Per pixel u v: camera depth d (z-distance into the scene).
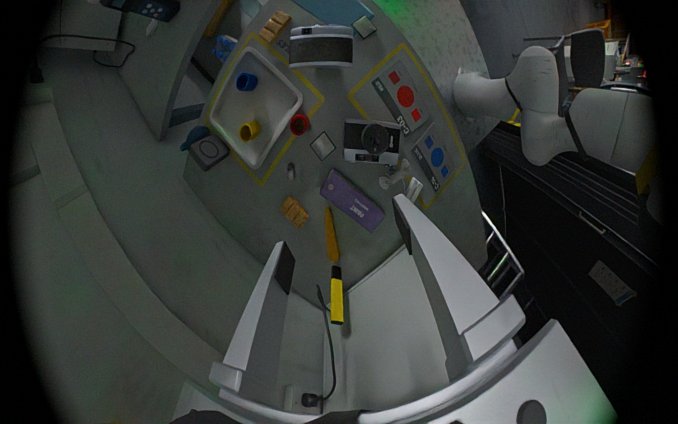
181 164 0.381
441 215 0.415
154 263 0.197
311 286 0.516
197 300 0.261
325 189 0.357
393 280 0.397
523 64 0.117
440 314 0.055
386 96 0.296
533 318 0.810
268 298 0.091
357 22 0.223
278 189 0.381
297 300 0.532
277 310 0.095
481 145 1.014
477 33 0.615
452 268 0.056
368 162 0.358
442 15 0.299
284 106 0.302
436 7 0.288
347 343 0.378
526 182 0.730
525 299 1.056
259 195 0.387
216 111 0.283
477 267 0.531
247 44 0.235
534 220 0.738
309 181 0.375
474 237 0.456
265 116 0.308
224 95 0.271
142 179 0.223
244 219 0.414
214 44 0.615
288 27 0.230
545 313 0.644
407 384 0.202
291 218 0.394
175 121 0.340
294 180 0.373
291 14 0.216
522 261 1.137
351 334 0.389
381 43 0.248
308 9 0.212
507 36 0.512
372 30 0.231
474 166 1.145
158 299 0.162
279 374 0.311
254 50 0.229
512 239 1.309
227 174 0.361
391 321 0.328
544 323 0.622
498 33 0.537
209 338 0.235
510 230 1.307
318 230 0.428
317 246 0.448
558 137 0.090
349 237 0.437
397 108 0.305
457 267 0.055
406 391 0.193
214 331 0.256
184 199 0.351
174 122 0.337
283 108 0.304
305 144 0.341
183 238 0.302
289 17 0.210
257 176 0.367
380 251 0.459
